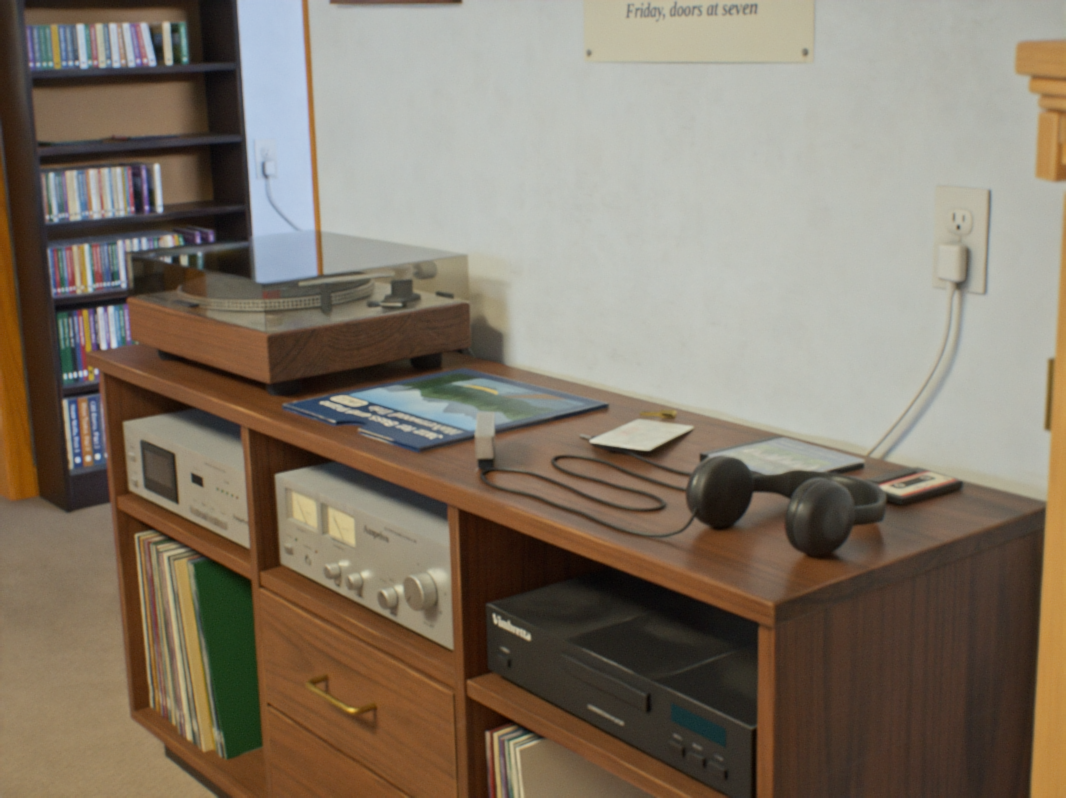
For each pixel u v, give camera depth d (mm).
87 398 4133
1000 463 1728
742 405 2033
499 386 2194
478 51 2353
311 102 2751
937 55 1705
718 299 2035
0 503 4199
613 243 2181
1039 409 1677
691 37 1990
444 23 2410
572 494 1707
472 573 1809
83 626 3311
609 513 1638
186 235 4270
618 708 1634
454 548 1797
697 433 1945
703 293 2056
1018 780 1700
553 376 2340
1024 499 1650
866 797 1532
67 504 4091
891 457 1849
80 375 4092
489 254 2417
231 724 2497
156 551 2560
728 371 2043
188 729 2560
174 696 2600
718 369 2057
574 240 2248
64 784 2616
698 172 2026
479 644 1834
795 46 1859
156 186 4129
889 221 1794
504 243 2381
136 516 2538
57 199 3970
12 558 3754
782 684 1422
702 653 1649
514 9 2269
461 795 1874
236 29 4158
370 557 2002
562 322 2301
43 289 3966
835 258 1867
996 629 1624
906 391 1815
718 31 1952
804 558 1487
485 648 1840
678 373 2120
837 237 1859
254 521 2195
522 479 1768
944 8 1688
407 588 1900
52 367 4008
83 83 4123
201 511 2366
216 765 2473
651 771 1596
